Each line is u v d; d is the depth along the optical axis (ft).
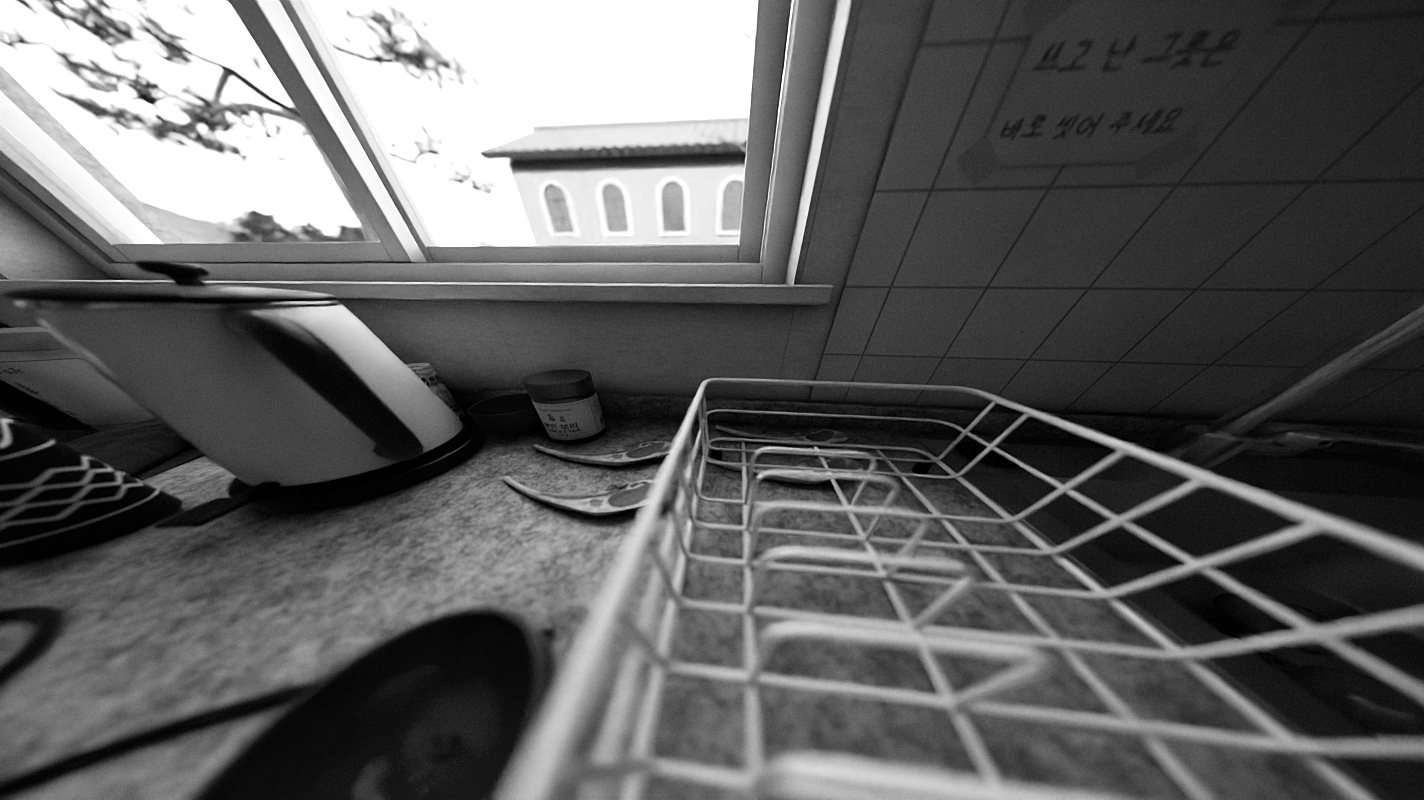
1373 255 0.784
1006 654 0.254
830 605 0.533
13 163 1.221
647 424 1.304
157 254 1.430
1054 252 0.850
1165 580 0.436
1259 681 0.426
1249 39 0.586
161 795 0.322
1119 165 0.722
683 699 0.405
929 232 0.848
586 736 0.369
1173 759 0.323
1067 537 0.687
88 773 0.336
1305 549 1.005
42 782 0.329
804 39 0.794
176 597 0.533
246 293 0.578
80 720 0.378
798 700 0.405
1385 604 0.939
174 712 0.386
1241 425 0.857
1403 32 0.566
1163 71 0.620
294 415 0.658
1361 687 0.671
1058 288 0.909
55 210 1.335
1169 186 0.737
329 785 0.300
